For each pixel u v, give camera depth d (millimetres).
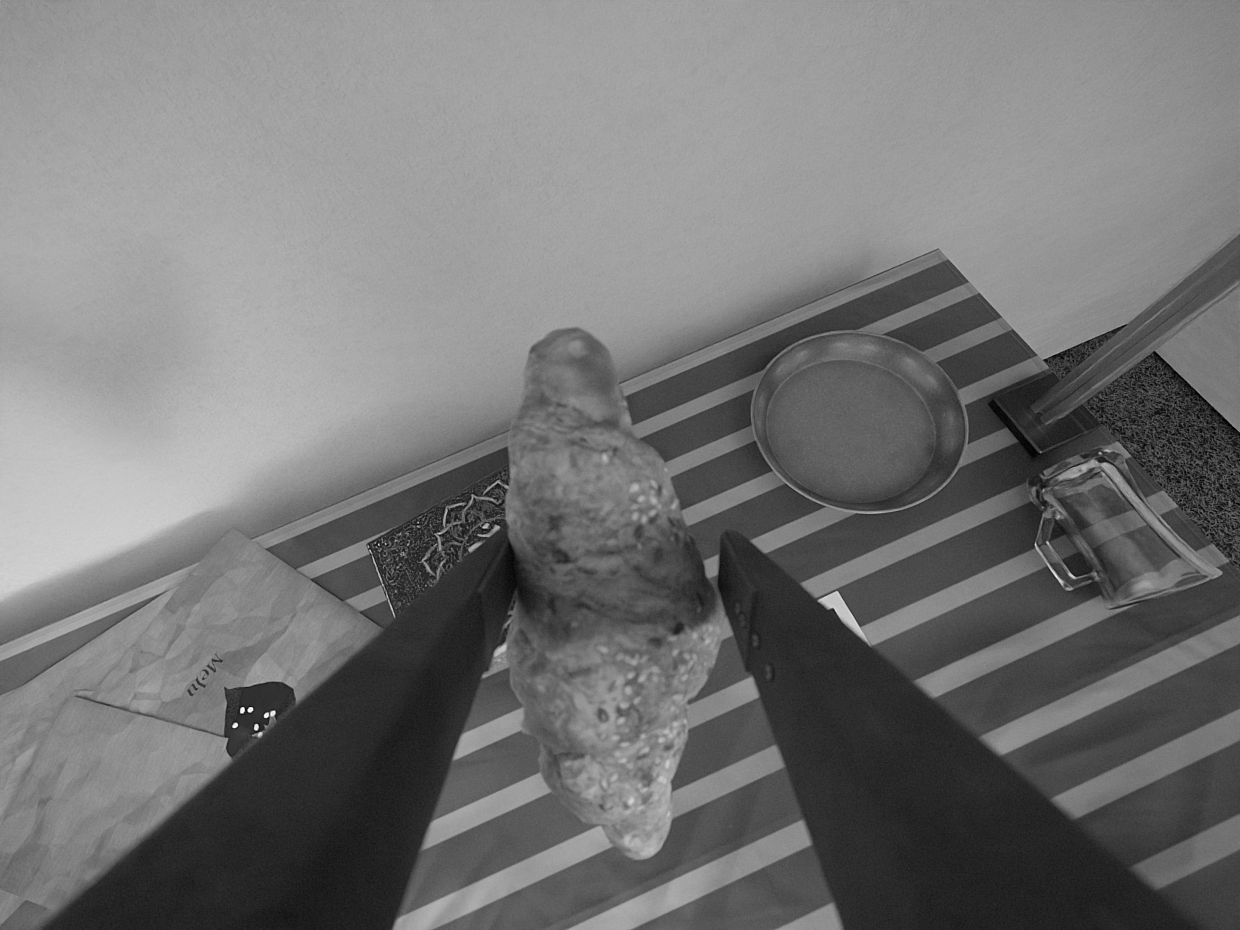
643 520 134
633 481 133
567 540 128
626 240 455
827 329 519
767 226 506
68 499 466
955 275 525
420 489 507
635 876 370
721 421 496
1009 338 492
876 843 61
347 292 395
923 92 440
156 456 462
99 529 514
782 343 520
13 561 507
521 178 371
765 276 571
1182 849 340
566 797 147
